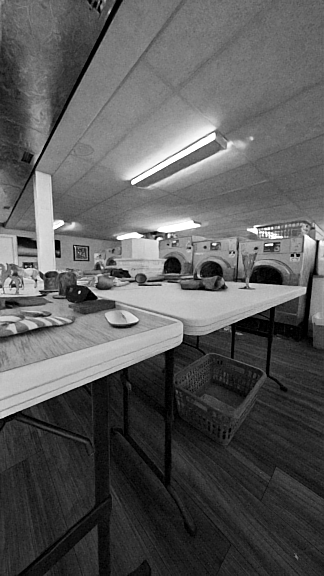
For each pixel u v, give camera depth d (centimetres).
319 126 153.8
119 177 244.3
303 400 121.0
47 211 238.1
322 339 195.3
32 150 183.4
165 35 94.6
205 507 66.5
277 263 218.1
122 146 181.6
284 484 73.8
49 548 31.6
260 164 211.0
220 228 552.8
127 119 148.5
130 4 82.7
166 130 159.8
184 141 173.6
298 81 117.0
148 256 478.9
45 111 137.5
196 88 122.3
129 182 258.6
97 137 169.4
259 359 175.0
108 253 526.1
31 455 84.3
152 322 40.3
